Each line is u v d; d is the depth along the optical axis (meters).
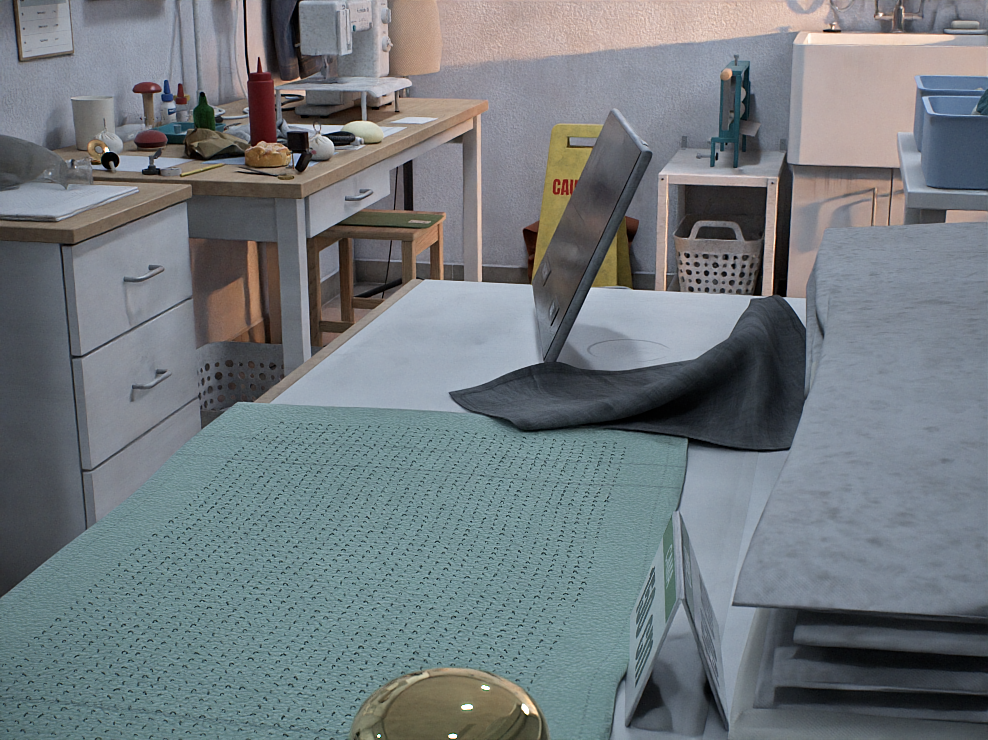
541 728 0.338
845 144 4.186
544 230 4.765
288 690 0.605
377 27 3.931
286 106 4.031
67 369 2.443
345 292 4.254
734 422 0.925
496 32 4.942
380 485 0.830
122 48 3.517
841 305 0.731
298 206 2.826
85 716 0.586
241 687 0.606
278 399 0.996
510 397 0.991
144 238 2.627
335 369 1.065
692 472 0.859
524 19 4.908
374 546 0.747
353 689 0.606
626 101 4.908
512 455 0.877
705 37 4.791
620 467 0.854
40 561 2.565
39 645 0.643
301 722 0.581
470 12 4.943
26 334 2.442
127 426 2.609
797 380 0.971
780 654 0.435
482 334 1.156
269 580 0.708
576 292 1.005
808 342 0.882
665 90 4.869
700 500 0.816
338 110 3.820
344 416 0.944
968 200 2.370
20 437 2.502
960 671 0.419
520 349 1.114
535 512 0.790
